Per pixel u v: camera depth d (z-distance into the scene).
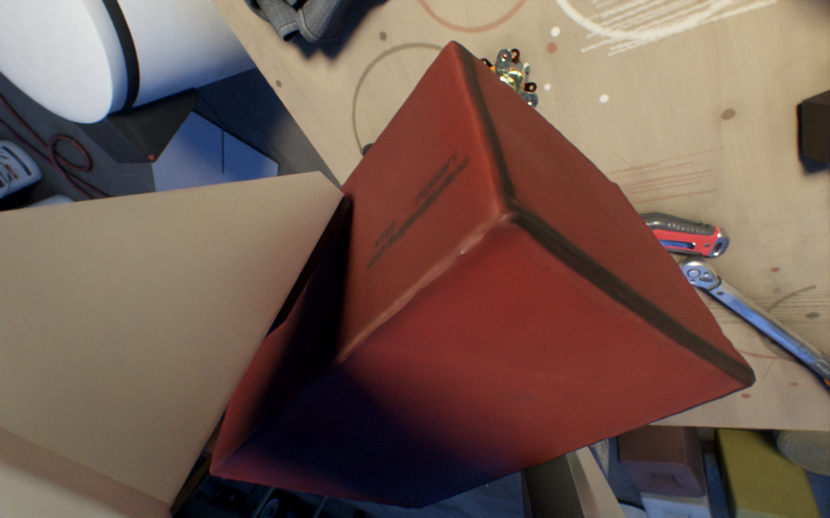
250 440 0.056
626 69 0.294
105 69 0.568
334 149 0.442
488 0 0.299
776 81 0.266
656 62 0.284
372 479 0.071
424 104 0.059
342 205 0.063
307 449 0.060
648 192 0.344
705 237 0.331
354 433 0.057
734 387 0.050
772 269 0.345
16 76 0.643
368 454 0.062
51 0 0.514
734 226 0.335
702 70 0.277
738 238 0.340
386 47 0.349
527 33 0.303
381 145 0.070
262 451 0.061
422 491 0.078
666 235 0.340
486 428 0.056
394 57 0.352
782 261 0.338
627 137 0.322
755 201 0.317
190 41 0.669
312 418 0.053
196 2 0.654
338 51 0.368
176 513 3.544
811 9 0.239
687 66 0.279
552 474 0.069
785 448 0.971
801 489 1.133
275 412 0.051
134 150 0.699
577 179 0.058
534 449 0.063
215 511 3.328
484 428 0.056
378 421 0.054
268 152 1.487
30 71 0.619
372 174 0.067
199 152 1.623
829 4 0.235
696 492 1.178
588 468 0.070
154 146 0.719
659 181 0.335
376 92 0.380
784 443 0.966
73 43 0.548
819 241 0.318
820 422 0.429
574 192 0.050
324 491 0.076
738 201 0.322
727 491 1.263
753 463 1.226
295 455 0.062
